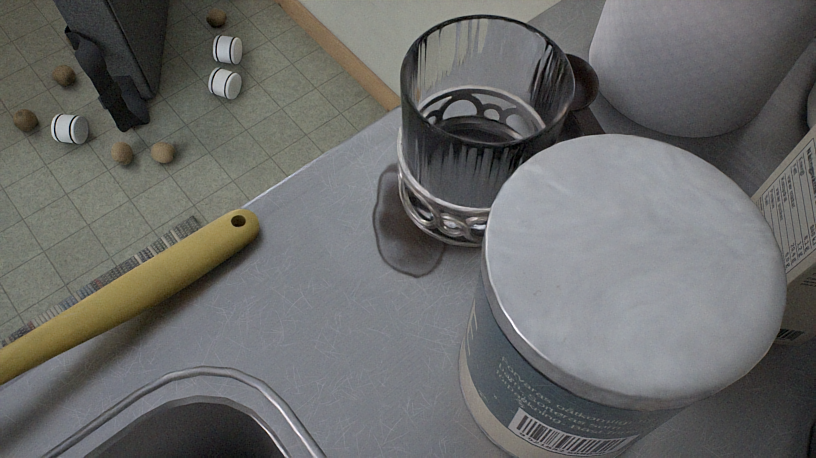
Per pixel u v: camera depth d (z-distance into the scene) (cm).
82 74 164.4
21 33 170.7
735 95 41.1
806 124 45.3
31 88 162.1
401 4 128.1
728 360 22.5
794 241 31.8
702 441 35.3
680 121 43.5
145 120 156.5
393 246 40.7
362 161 43.7
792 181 32.7
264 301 38.9
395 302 38.9
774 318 23.2
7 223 144.3
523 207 25.4
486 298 25.8
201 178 150.1
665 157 26.4
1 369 33.3
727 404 36.2
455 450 35.0
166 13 170.8
